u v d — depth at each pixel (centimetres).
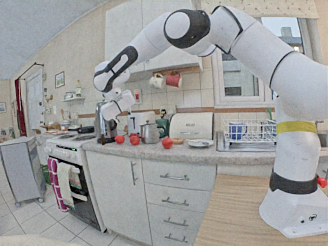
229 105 111.3
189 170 66.4
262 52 23.6
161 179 73.1
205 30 28.4
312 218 20.3
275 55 21.8
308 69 16.2
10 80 320.9
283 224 22.8
